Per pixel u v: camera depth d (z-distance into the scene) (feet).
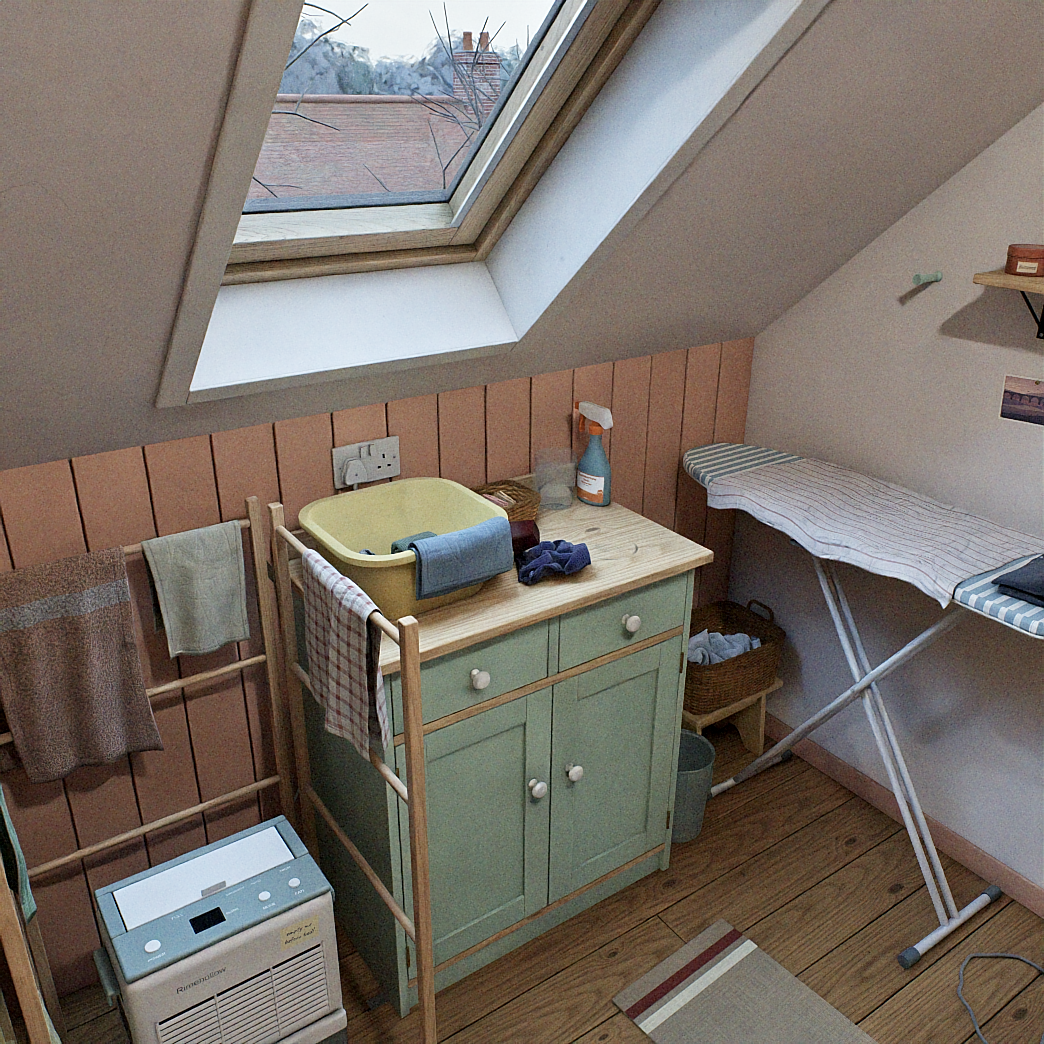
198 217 3.825
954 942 7.079
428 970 5.357
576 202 5.474
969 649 7.325
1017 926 7.223
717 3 4.337
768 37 4.155
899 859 7.852
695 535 8.815
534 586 6.031
